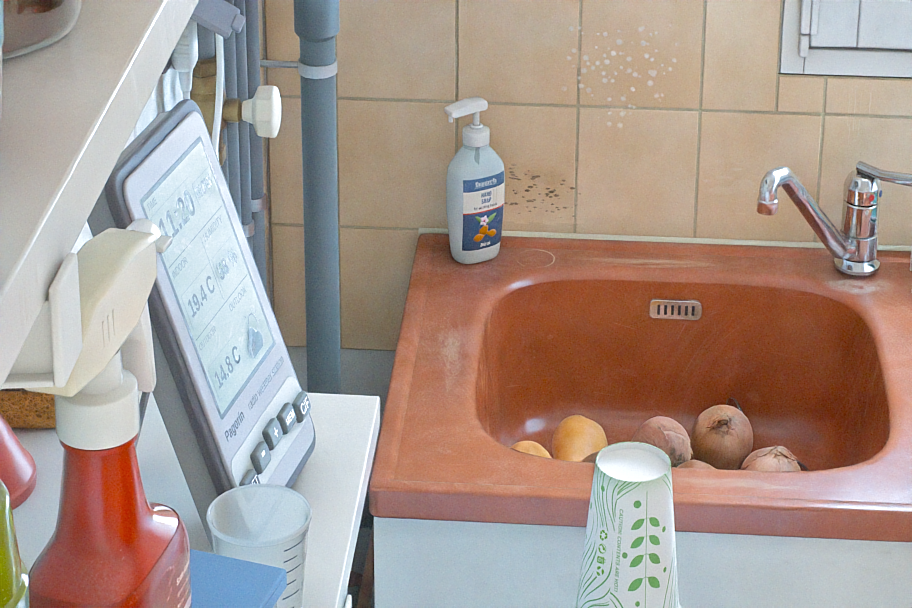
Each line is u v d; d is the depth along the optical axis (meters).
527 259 2.735
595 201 2.764
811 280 2.689
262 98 2.143
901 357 2.517
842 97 2.689
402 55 2.714
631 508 1.544
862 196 2.656
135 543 0.908
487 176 2.684
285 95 2.746
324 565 1.183
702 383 2.741
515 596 2.312
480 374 2.519
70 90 0.595
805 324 2.695
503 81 2.715
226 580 1.062
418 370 2.487
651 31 2.678
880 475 2.294
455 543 2.294
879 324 2.589
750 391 2.737
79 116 0.579
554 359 2.736
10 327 0.497
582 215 2.772
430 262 2.722
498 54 2.703
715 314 2.714
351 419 1.318
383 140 2.756
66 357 0.535
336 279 2.560
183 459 1.165
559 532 2.280
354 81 2.731
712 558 2.277
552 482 2.280
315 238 2.531
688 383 2.743
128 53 0.619
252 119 2.155
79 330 0.547
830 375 2.688
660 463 1.571
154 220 1.141
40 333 0.534
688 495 2.249
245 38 2.347
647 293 2.713
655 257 2.741
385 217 2.793
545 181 2.759
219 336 1.181
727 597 2.292
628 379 2.747
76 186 0.555
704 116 2.712
